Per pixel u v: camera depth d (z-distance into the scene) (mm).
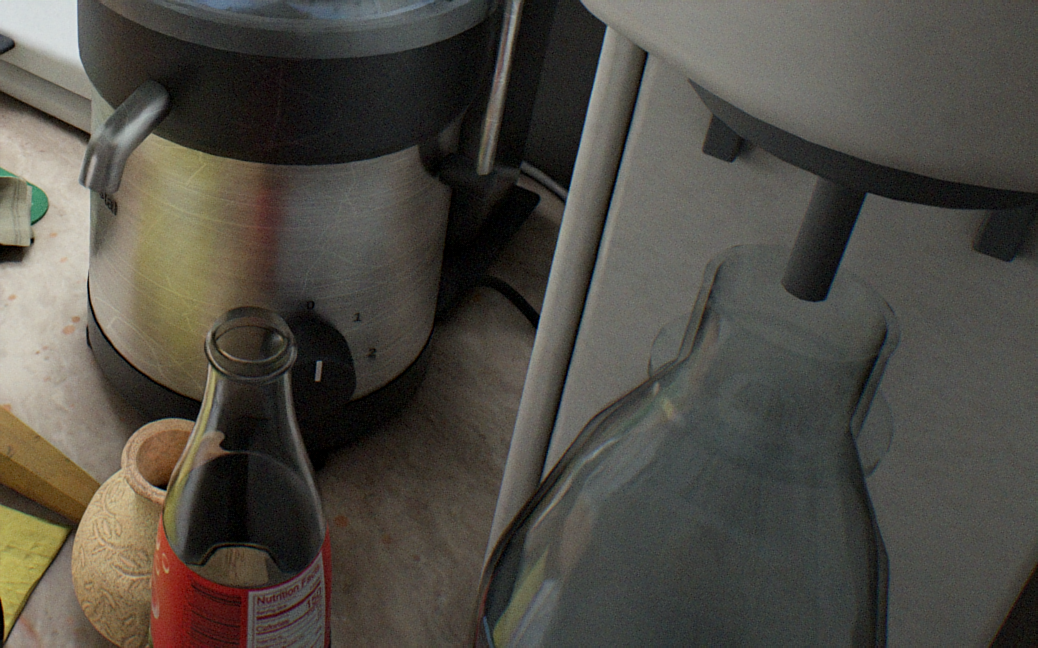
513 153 753
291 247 474
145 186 488
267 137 443
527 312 616
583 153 326
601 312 341
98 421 561
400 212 484
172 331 512
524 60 722
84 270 655
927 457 297
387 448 551
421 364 556
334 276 485
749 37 154
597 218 332
